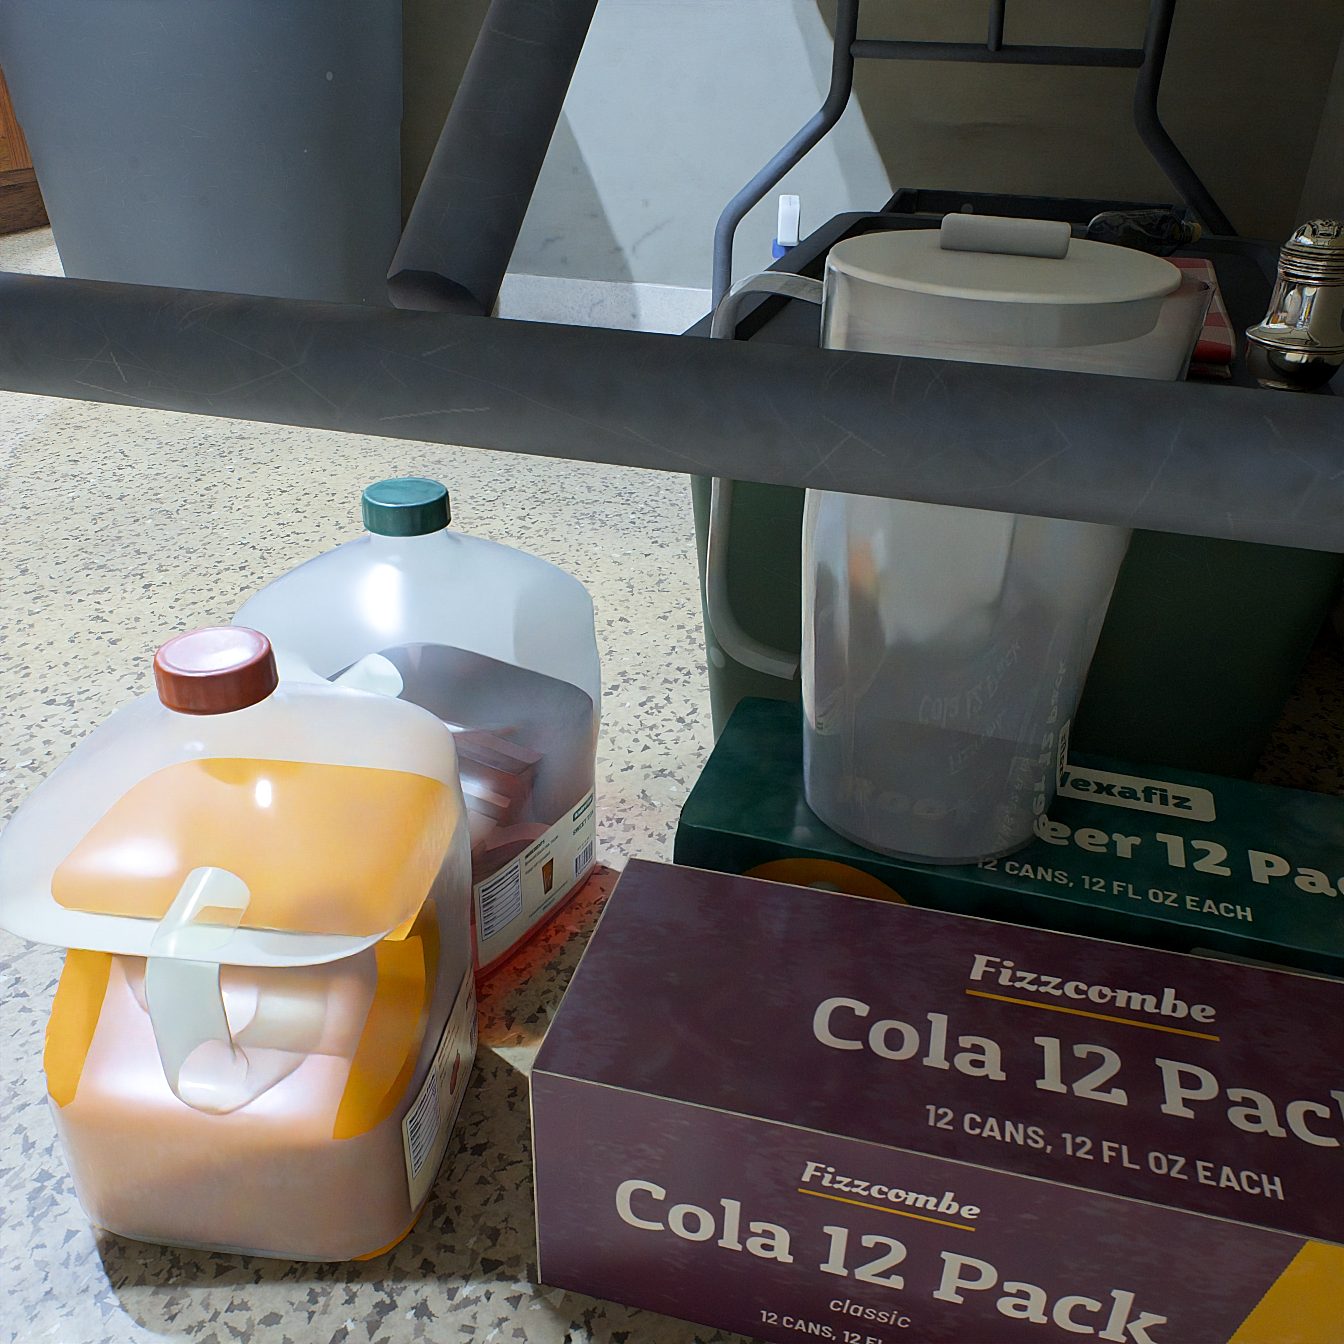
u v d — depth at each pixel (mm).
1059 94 1599
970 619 693
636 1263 490
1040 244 481
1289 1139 433
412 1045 493
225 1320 495
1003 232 484
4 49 1436
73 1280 509
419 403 169
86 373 183
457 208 178
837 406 154
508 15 192
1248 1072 459
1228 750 689
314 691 507
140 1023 500
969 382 152
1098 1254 424
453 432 172
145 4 1339
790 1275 470
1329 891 556
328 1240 500
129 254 1495
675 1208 468
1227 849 582
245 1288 507
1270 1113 443
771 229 1779
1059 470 149
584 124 1785
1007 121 1630
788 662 745
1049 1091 449
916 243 509
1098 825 597
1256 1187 415
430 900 501
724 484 694
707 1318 495
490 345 166
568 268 1890
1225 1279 415
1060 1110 442
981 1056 463
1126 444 146
